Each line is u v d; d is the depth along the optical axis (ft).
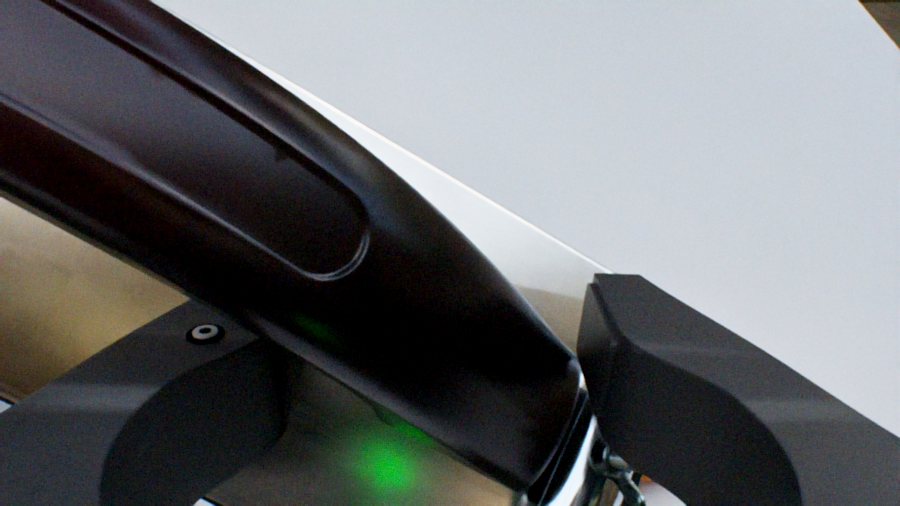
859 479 0.255
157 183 0.242
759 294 1.461
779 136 1.770
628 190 1.566
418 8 1.807
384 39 1.713
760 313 1.432
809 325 1.437
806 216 1.621
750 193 1.631
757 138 1.750
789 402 0.295
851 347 1.424
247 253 0.254
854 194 1.694
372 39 1.705
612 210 1.523
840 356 1.406
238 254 0.253
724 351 0.329
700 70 1.871
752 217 1.587
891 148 1.823
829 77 1.958
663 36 1.930
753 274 1.489
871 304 1.500
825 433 0.278
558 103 1.693
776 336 1.406
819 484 0.252
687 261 1.477
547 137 1.618
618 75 1.796
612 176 1.583
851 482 0.254
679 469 0.336
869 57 2.052
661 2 2.025
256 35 1.639
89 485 0.234
